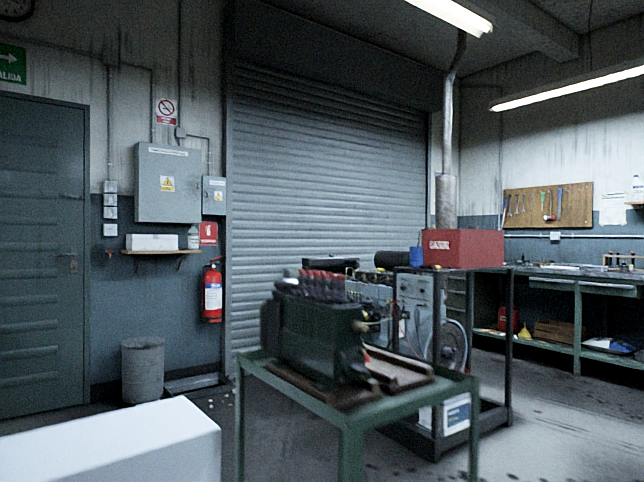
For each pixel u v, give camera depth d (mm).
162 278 3092
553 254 4278
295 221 3728
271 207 3576
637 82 3688
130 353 2702
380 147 4364
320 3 3563
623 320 3776
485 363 3812
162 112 3068
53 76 2666
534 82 4436
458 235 2252
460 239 2246
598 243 3941
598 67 3940
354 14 3734
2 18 2499
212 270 3199
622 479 1989
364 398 978
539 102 4393
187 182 3041
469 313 2755
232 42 3186
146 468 1216
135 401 2708
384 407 960
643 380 3393
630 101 3731
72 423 1385
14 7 2531
